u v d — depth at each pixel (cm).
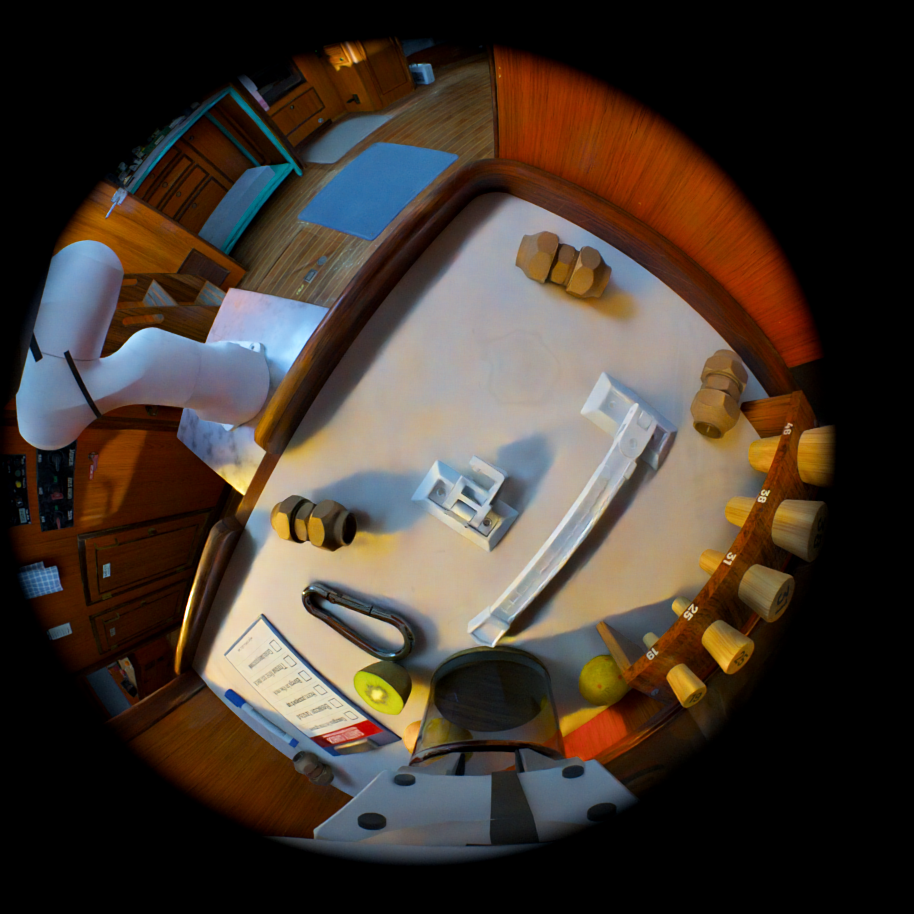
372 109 115.5
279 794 18.7
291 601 23.5
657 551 16.1
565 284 16.2
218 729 23.9
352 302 18.4
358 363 21.4
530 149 13.4
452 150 105.4
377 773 22.3
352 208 119.1
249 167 119.1
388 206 114.2
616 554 17.0
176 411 92.5
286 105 87.6
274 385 44.3
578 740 15.3
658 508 16.2
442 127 105.9
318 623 22.9
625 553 16.8
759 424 12.4
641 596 16.3
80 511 54.7
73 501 50.6
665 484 16.0
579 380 17.6
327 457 22.2
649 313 15.9
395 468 20.8
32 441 11.5
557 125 9.8
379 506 21.2
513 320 18.6
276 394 19.7
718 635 8.0
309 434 22.6
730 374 11.6
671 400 15.8
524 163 14.7
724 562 9.7
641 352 16.3
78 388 15.6
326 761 24.3
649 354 16.2
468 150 103.2
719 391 12.0
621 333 16.7
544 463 18.3
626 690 12.6
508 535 19.0
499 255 18.6
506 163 15.1
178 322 71.5
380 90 96.4
